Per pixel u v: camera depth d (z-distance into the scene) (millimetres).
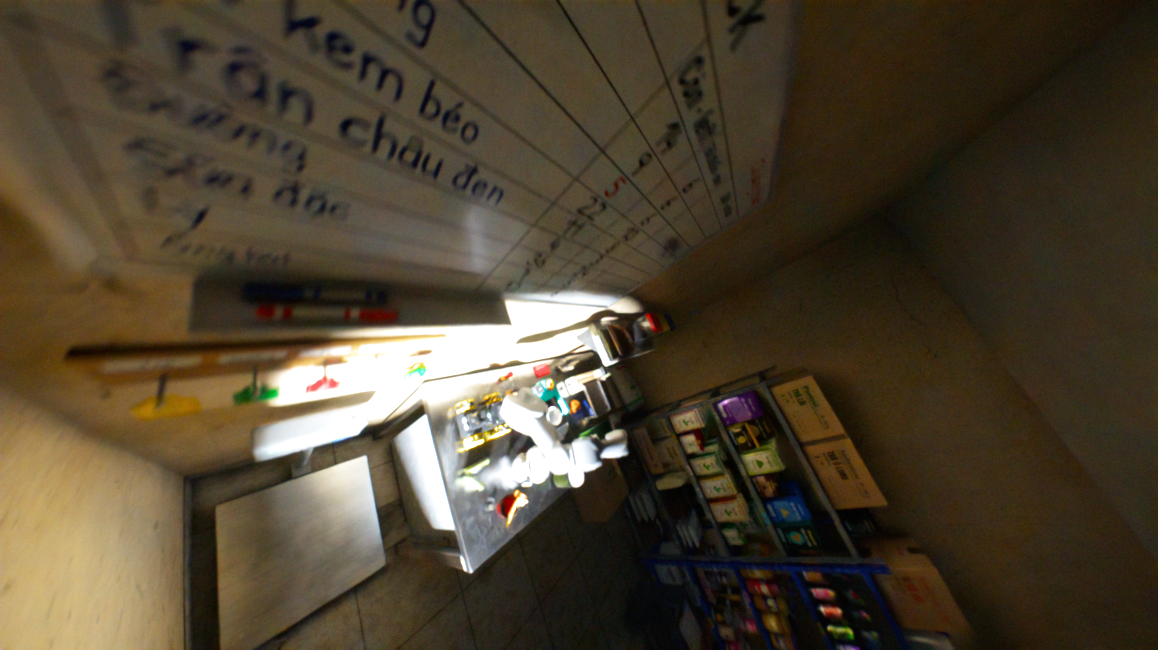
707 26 218
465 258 381
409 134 206
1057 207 776
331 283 311
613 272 661
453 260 374
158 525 590
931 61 390
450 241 337
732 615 1896
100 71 119
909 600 1286
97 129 135
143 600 495
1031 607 1250
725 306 2166
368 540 1051
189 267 224
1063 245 813
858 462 1397
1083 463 1154
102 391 324
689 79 259
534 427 670
